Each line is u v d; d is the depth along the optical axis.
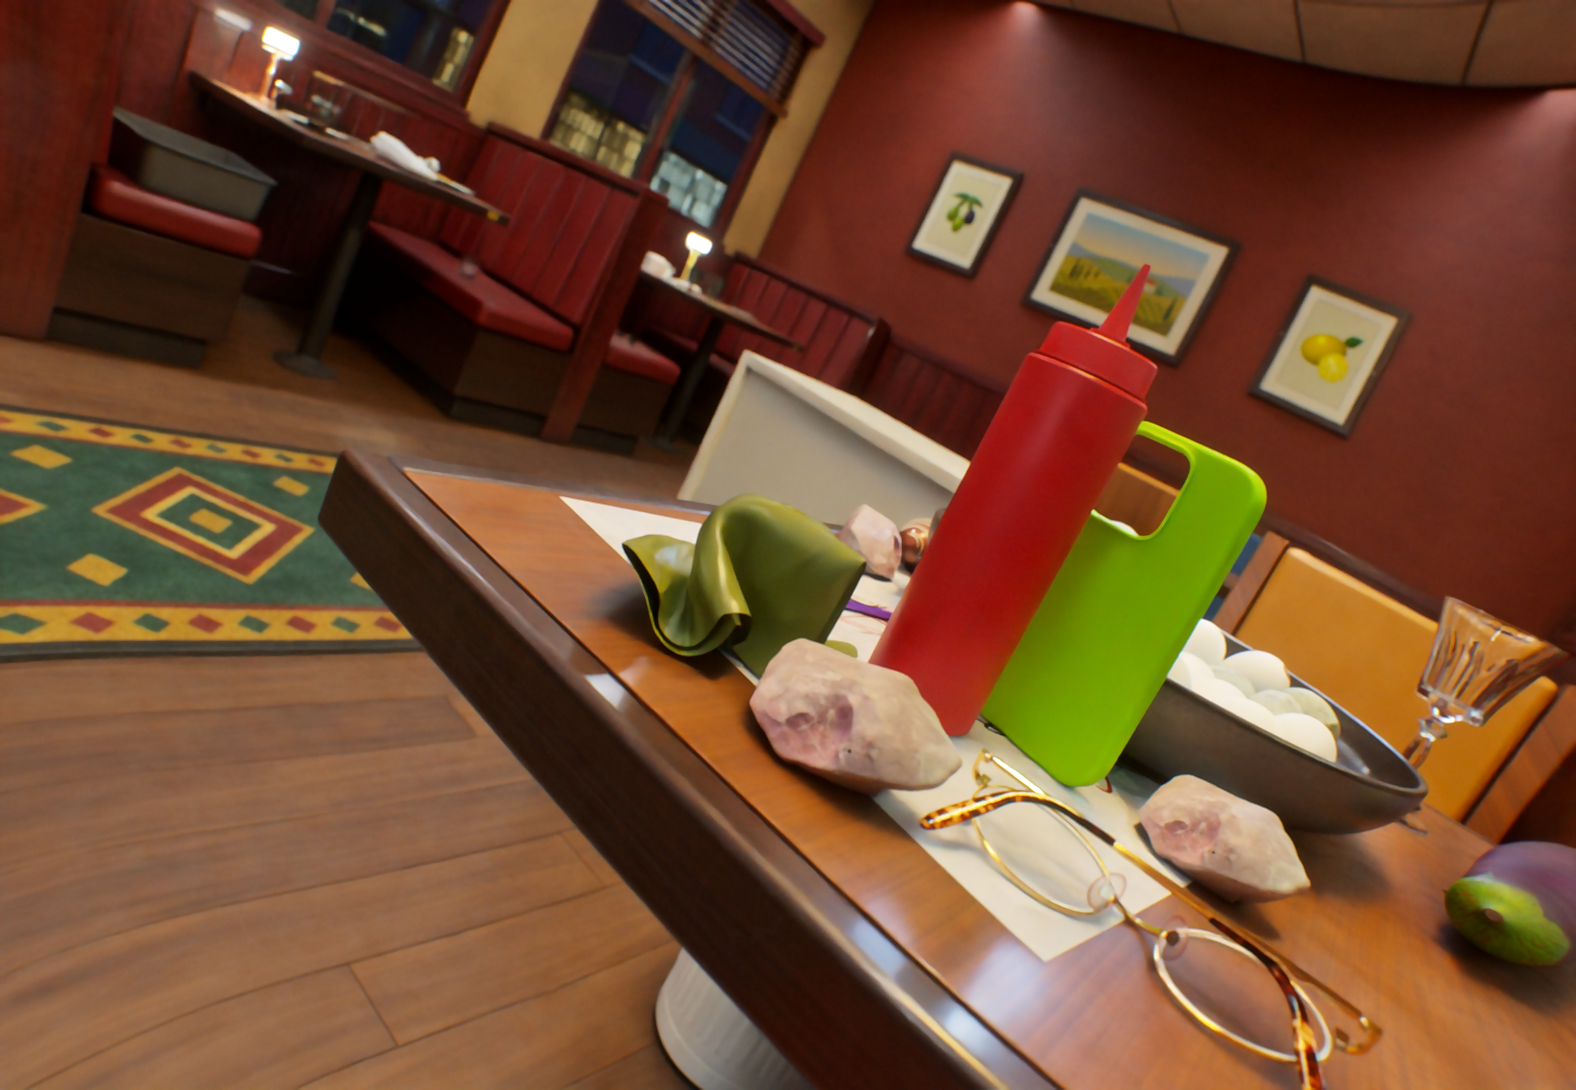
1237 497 0.351
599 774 0.266
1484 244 3.405
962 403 4.680
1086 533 0.398
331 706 1.432
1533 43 3.208
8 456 1.631
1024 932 0.258
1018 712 0.404
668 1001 1.119
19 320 2.146
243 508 1.888
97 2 2.000
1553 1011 0.405
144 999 0.860
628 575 0.381
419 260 3.374
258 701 1.353
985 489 0.358
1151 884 0.329
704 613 0.326
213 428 2.204
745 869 0.233
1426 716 1.092
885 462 1.547
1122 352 0.340
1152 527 1.771
